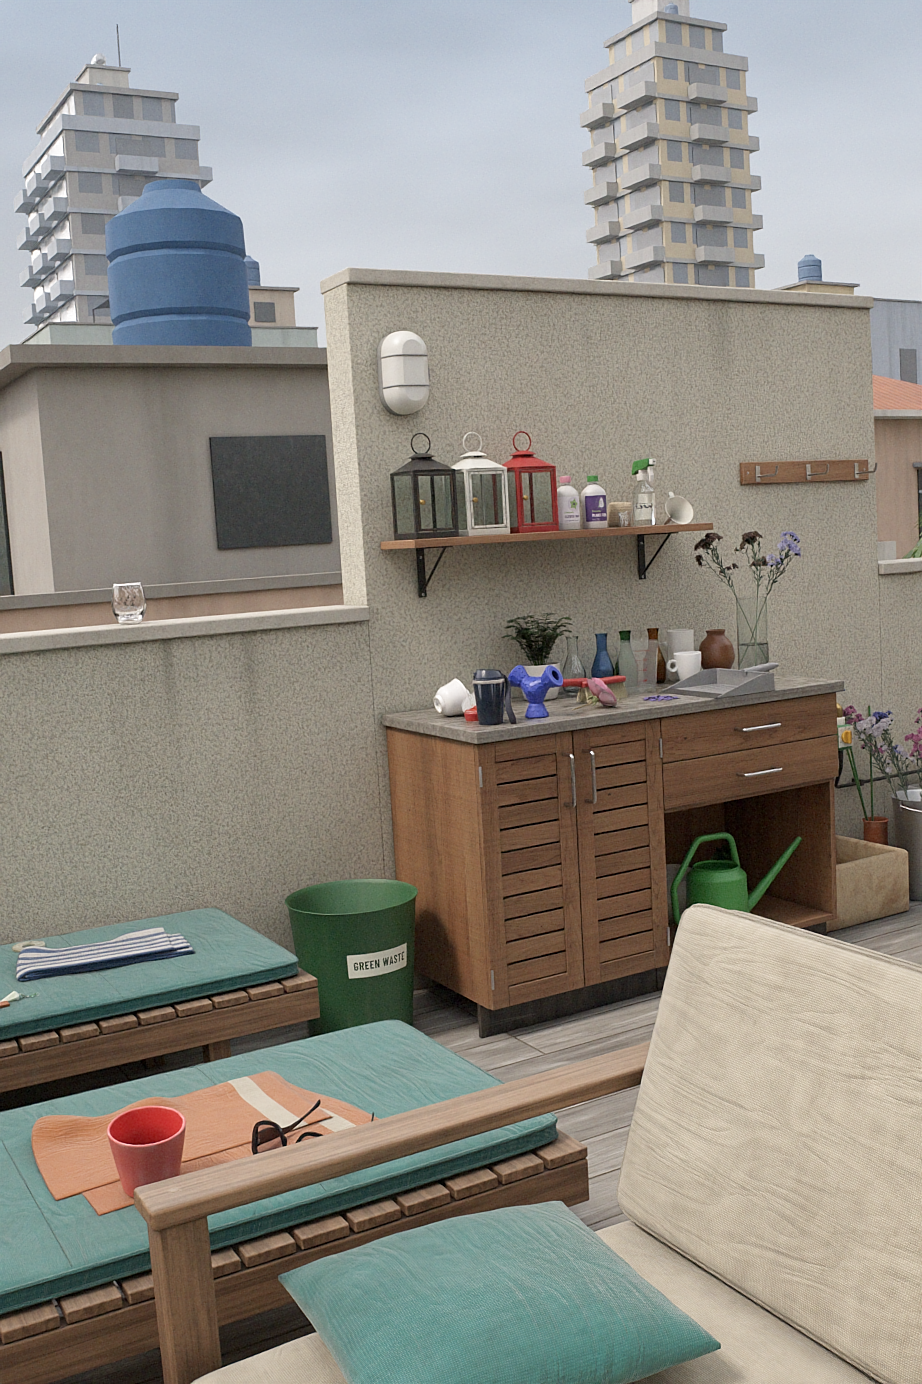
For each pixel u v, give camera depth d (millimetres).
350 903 3649
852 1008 1437
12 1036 2663
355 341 3610
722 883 3770
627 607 4114
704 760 3654
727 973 1606
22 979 2899
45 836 3296
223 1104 2184
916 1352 1276
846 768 4622
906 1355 1283
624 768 3528
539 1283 1368
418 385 3605
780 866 3960
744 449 4299
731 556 4303
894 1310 1303
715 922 1655
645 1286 1390
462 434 3791
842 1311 1355
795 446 4405
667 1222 1594
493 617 3883
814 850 4004
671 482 4164
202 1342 1462
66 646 3270
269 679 3557
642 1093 1688
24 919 3284
